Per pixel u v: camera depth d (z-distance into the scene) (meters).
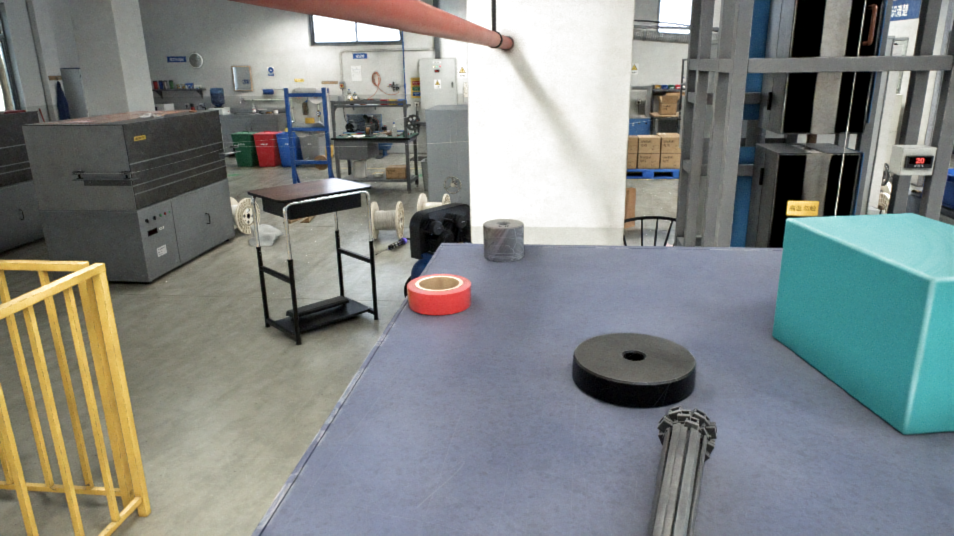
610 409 0.372
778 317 0.453
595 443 0.339
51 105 11.707
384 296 5.425
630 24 2.356
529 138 2.513
